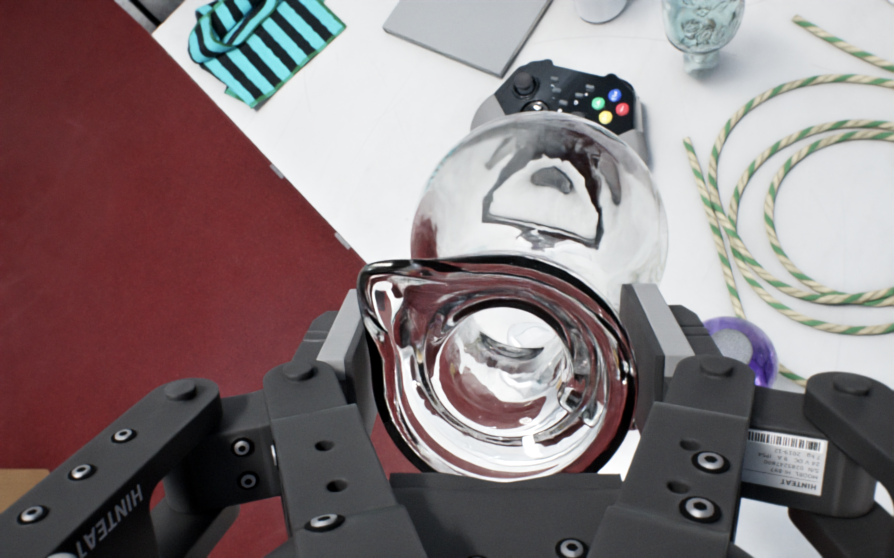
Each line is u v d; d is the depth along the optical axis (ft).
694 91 2.133
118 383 5.488
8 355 5.909
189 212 5.776
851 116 1.972
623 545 0.240
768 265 1.922
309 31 2.657
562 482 0.322
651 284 0.515
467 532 0.291
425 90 2.429
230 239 5.571
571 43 2.310
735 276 1.939
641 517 0.253
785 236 1.931
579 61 2.282
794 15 2.109
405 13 2.507
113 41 6.660
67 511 0.311
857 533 0.364
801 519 0.385
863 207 1.892
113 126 6.329
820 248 1.895
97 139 6.342
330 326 0.510
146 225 5.873
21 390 5.757
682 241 2.011
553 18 2.359
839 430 0.347
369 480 0.293
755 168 1.993
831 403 0.356
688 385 0.379
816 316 1.848
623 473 1.877
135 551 0.337
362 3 2.628
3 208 6.444
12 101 6.842
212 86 2.733
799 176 1.967
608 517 0.253
